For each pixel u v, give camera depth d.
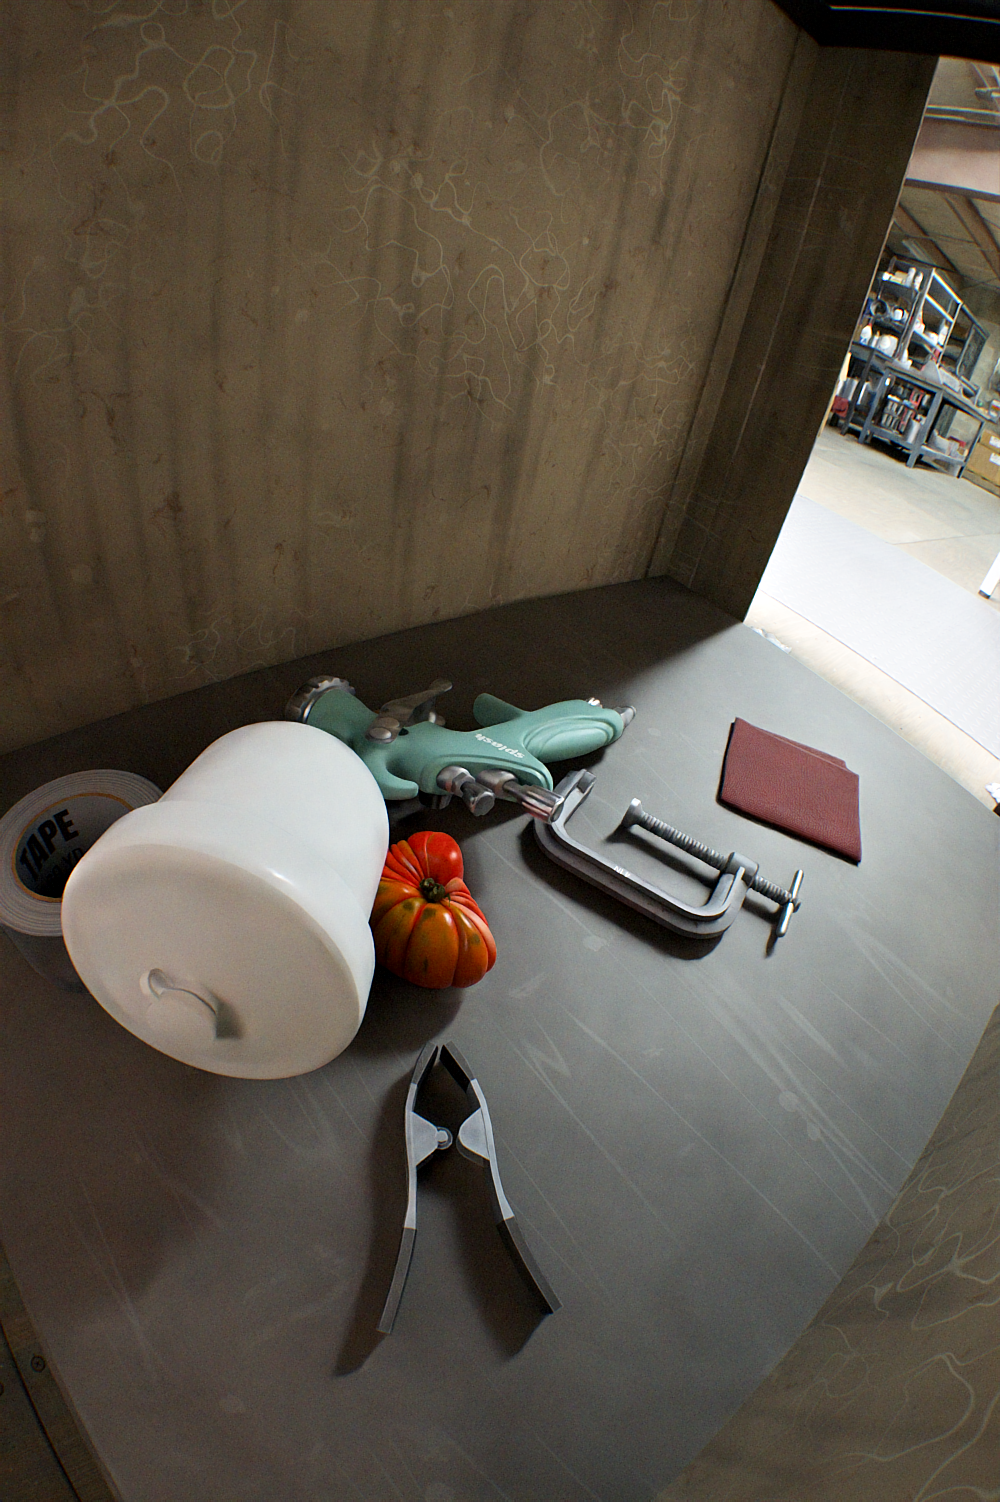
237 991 0.210
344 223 0.335
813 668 1.086
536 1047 0.342
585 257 0.460
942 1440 0.104
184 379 0.350
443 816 0.457
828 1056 0.361
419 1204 0.269
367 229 0.348
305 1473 0.169
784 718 0.640
